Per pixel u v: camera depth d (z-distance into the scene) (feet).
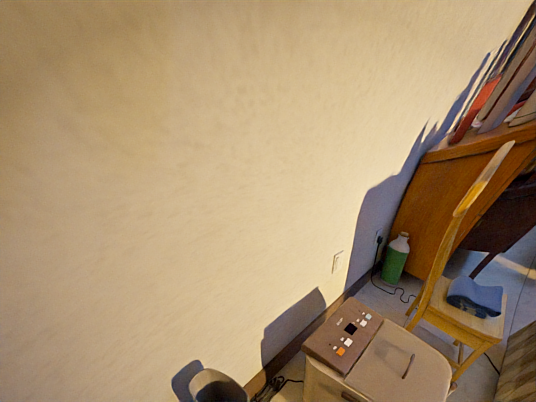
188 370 1.767
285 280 2.089
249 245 1.471
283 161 1.177
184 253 1.137
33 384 0.839
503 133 2.643
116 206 0.734
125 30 0.636
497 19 2.602
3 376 0.746
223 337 1.881
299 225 1.715
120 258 0.872
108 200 0.709
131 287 1.018
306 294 2.584
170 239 1.010
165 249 1.029
